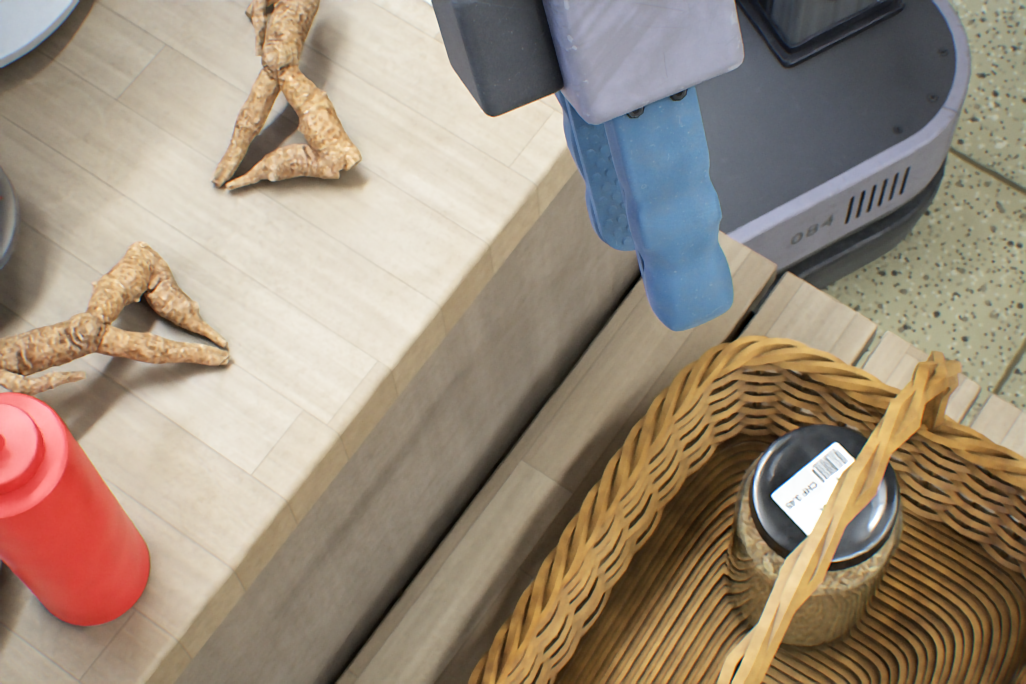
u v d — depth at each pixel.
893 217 1.906
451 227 1.011
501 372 1.206
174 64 1.059
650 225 0.519
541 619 1.160
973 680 1.217
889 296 1.992
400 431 1.098
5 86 1.059
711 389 1.233
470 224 1.011
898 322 1.980
